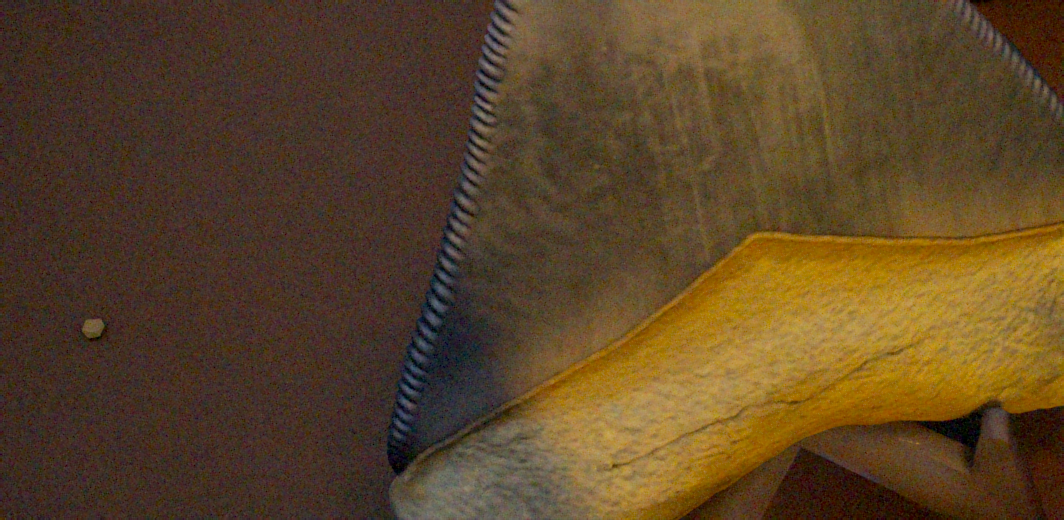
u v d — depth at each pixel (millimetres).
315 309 189
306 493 182
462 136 194
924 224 149
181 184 195
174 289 191
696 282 146
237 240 192
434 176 193
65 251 193
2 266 193
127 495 183
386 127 195
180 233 193
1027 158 151
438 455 155
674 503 155
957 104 145
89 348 189
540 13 132
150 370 188
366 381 185
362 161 194
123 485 183
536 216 142
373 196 193
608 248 143
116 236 193
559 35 133
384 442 183
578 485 154
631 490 154
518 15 133
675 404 152
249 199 194
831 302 150
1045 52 192
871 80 141
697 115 138
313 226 192
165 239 193
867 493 177
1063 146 152
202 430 185
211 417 185
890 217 148
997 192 151
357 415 184
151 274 192
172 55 201
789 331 150
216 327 189
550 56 134
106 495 183
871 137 143
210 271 191
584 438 153
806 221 145
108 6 204
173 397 186
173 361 188
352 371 186
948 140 147
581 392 151
